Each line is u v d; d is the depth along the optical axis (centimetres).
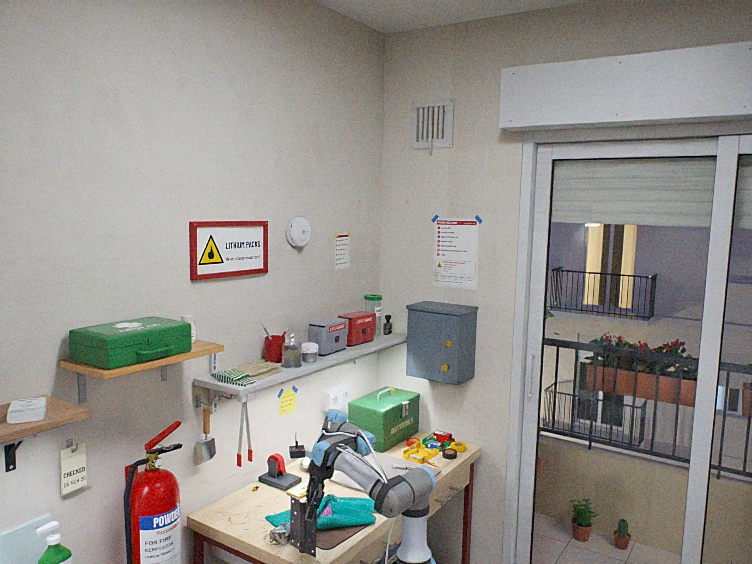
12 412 133.8
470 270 255.8
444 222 260.4
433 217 263.2
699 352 216.4
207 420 194.9
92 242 162.2
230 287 204.8
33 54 145.6
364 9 235.3
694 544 218.4
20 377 149.6
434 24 252.6
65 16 151.2
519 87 224.3
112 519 174.5
